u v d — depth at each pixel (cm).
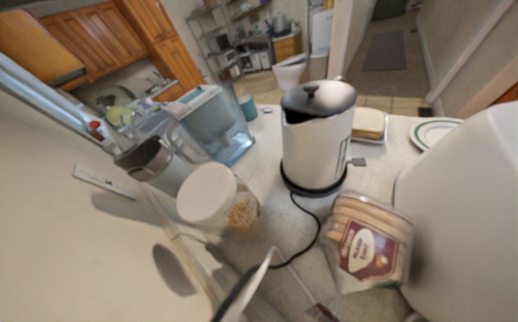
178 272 17.3
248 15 336.4
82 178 20.4
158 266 15.9
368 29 377.6
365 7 236.8
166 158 23.0
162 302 12.0
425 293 13.3
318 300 19.9
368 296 18.4
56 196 14.2
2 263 7.1
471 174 11.8
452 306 10.7
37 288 7.3
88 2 174.0
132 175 19.6
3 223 8.8
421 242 15.1
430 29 205.2
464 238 10.8
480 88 85.1
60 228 11.5
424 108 136.7
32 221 10.3
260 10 313.7
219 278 19.2
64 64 83.9
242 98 58.9
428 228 14.7
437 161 16.3
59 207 13.3
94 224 14.7
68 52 83.7
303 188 30.5
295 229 27.9
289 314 19.9
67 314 7.2
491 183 10.1
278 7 290.7
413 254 15.7
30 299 6.7
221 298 16.6
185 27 281.3
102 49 183.1
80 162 25.5
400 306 16.8
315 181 26.7
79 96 195.5
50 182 15.4
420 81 165.9
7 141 16.0
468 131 13.4
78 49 165.7
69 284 8.5
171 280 15.2
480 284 9.0
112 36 186.1
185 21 277.3
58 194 14.7
